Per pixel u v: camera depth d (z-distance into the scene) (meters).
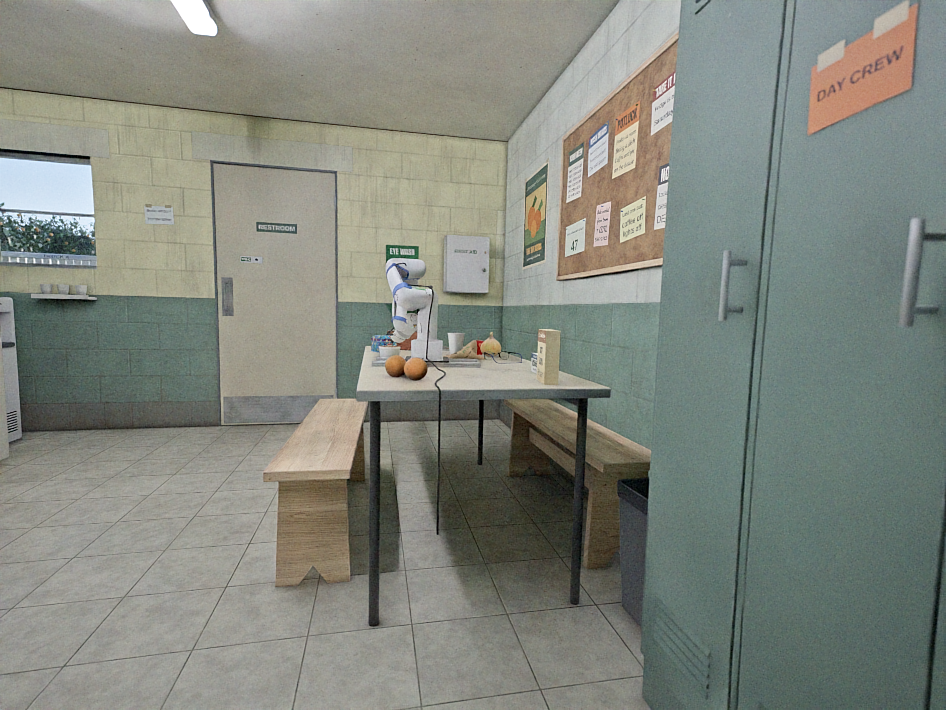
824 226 0.719
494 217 4.077
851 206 0.680
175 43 2.679
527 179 3.508
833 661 0.707
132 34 2.609
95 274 3.542
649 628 1.163
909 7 0.615
